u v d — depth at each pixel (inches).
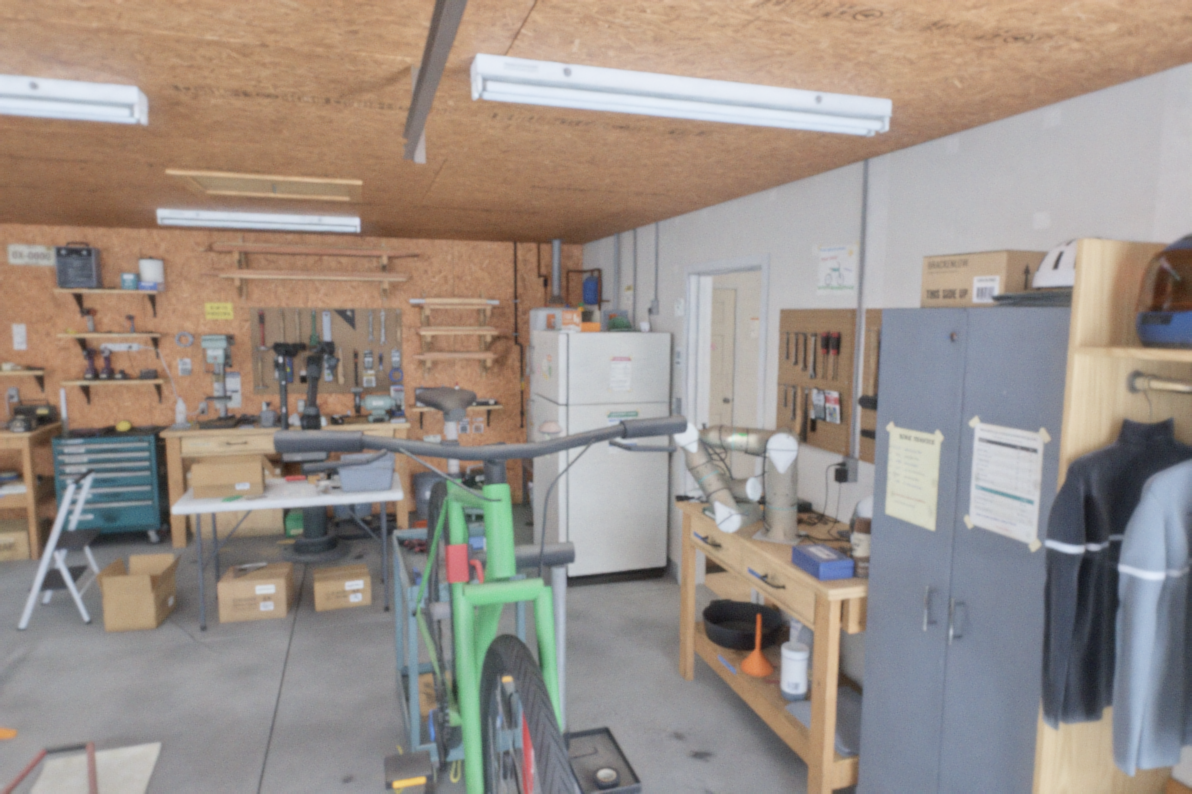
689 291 189.34
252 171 136.71
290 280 249.05
